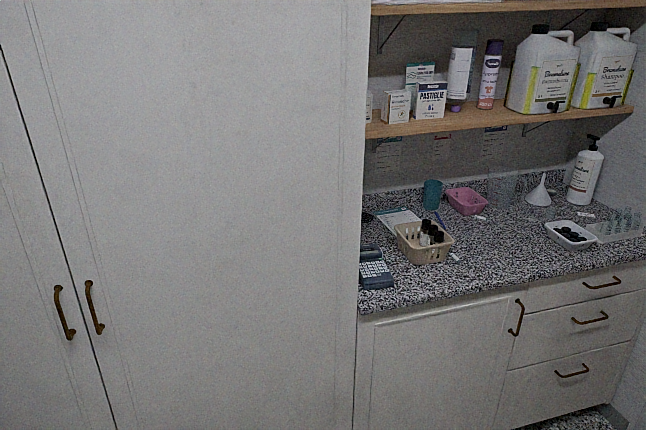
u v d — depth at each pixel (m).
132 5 0.869
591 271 1.616
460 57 1.582
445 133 1.864
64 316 1.076
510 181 2.054
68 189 0.984
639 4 1.567
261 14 0.940
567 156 2.109
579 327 1.744
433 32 1.663
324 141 1.105
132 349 1.210
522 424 1.934
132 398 1.277
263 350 1.343
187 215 1.088
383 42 1.626
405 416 1.679
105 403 1.262
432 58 1.706
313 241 1.224
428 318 1.485
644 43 1.703
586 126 1.990
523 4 1.445
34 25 0.837
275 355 1.365
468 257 1.587
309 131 1.082
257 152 1.068
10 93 0.876
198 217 1.098
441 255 1.544
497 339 1.635
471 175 1.999
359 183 1.185
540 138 2.018
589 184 1.885
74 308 1.110
